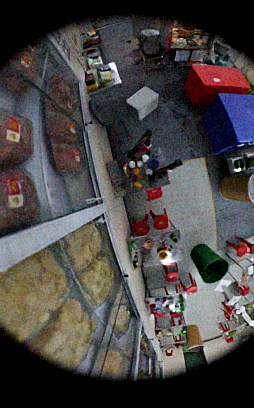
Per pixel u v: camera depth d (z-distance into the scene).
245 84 1.105
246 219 2.168
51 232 0.258
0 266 0.111
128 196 2.544
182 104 2.188
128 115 2.395
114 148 2.504
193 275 2.469
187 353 2.671
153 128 2.347
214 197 2.275
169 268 2.543
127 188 1.778
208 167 2.245
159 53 1.603
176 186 2.387
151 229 2.531
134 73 2.253
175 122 2.263
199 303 2.498
